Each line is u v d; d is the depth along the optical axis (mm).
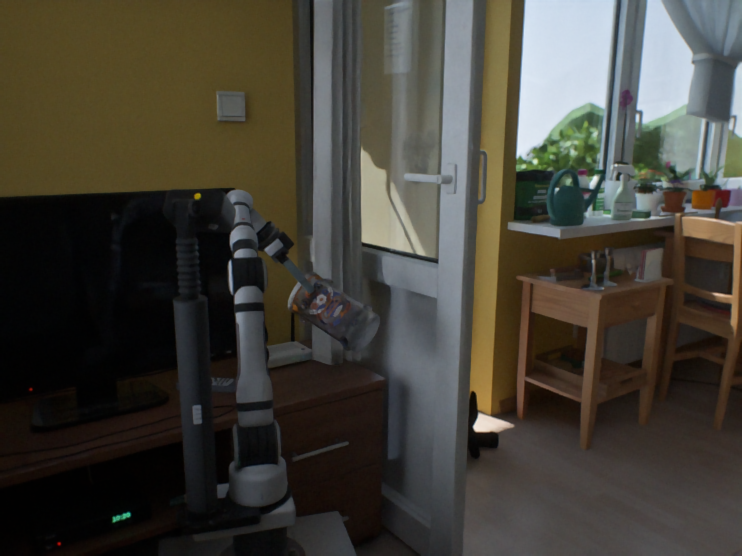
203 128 1751
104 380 1486
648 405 2561
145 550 1581
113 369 1493
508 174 2462
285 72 1858
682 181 3199
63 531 1330
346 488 1678
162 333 1546
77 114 1567
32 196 1332
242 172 1840
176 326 994
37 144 1530
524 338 2551
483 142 2509
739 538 1849
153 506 1492
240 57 1774
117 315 1476
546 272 2568
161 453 1744
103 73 1583
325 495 1642
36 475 1221
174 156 1721
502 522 1922
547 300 2444
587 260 2561
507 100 2386
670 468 2244
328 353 1737
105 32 1568
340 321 1419
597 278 2434
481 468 2239
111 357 1486
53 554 1318
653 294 2431
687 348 3487
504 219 2496
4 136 1488
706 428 2560
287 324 2021
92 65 1566
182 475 1630
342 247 1640
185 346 992
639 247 2937
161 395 1525
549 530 1883
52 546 1319
